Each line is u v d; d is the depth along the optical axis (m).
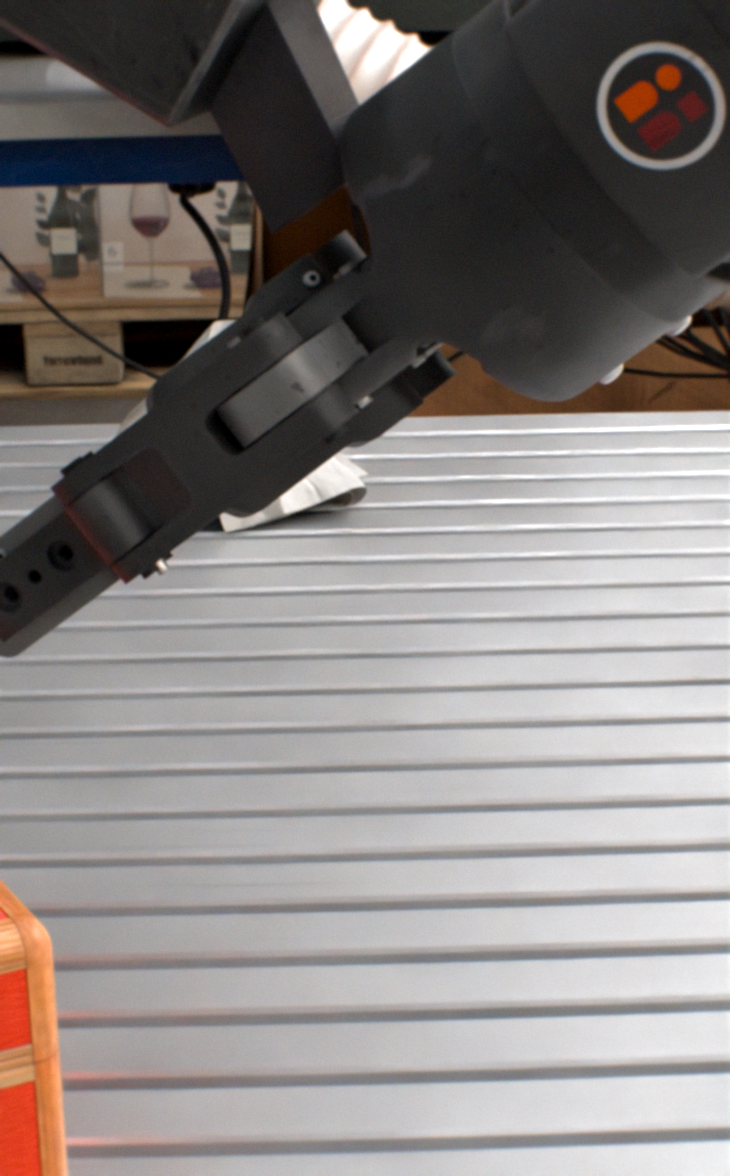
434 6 2.091
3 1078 0.657
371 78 1.815
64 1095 0.759
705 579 1.146
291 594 1.144
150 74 0.547
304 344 0.523
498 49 0.533
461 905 0.875
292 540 1.200
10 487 1.279
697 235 0.498
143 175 1.960
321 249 0.590
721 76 0.480
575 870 0.888
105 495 0.538
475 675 1.049
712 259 0.502
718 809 0.930
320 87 0.566
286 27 0.561
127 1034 0.792
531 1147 0.740
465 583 1.145
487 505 1.247
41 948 0.652
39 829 0.925
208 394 0.524
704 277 0.540
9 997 0.651
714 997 0.807
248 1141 0.738
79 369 4.226
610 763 0.977
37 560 0.565
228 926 0.856
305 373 0.520
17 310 4.193
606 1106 0.749
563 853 0.909
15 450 1.332
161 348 4.511
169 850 0.908
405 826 0.923
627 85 0.487
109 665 1.065
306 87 0.560
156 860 0.907
